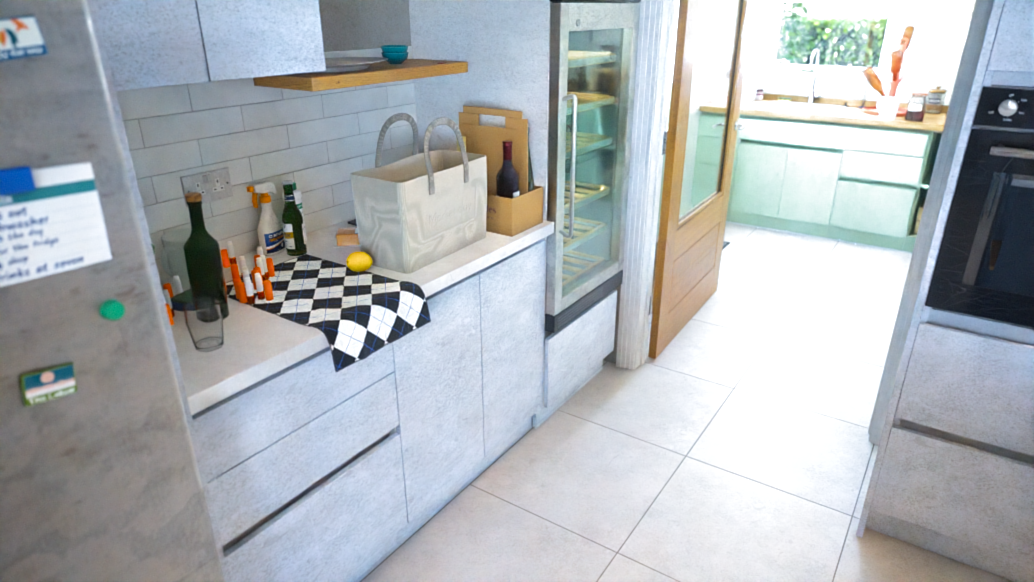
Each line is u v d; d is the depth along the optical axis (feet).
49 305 3.206
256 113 6.539
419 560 6.944
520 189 7.392
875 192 15.343
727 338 11.569
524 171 7.282
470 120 7.459
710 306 12.795
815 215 16.244
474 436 7.578
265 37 5.246
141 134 5.678
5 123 2.900
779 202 16.617
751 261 15.039
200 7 4.770
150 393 3.736
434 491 7.144
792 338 11.573
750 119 16.342
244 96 6.392
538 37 7.115
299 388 5.225
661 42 8.662
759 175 16.669
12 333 3.101
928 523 6.783
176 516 4.053
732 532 7.318
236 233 6.650
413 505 6.876
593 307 9.370
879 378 10.338
